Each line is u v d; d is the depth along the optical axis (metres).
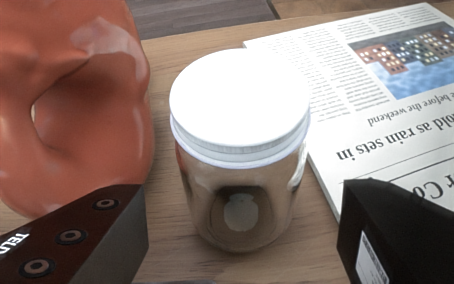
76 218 0.096
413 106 0.262
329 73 0.325
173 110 0.174
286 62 0.176
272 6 2.132
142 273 0.245
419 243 0.055
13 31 0.169
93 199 0.109
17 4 0.166
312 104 0.303
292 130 0.147
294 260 0.218
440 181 0.207
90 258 0.075
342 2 1.976
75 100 0.265
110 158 0.255
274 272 0.217
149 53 0.449
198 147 0.165
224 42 0.424
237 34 0.430
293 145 0.156
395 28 0.344
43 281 0.066
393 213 0.069
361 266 0.072
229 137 0.151
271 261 0.223
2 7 0.164
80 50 0.194
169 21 2.313
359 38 0.349
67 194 0.219
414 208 0.068
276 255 0.225
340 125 0.277
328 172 0.249
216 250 0.243
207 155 0.163
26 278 0.067
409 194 0.076
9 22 0.167
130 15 0.243
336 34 0.365
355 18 0.377
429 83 0.273
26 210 0.216
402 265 0.051
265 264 0.223
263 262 0.225
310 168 0.267
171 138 0.335
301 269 0.211
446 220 0.060
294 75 0.167
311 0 2.077
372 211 0.072
